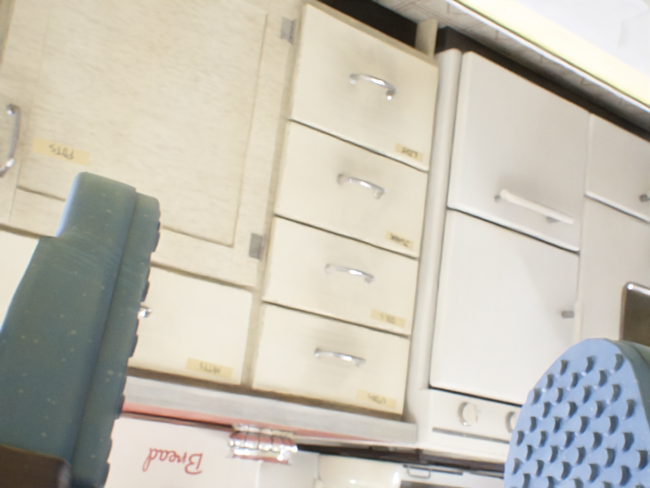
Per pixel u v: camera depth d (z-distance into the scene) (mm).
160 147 1646
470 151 2036
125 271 114
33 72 1509
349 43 1930
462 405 1953
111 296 110
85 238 114
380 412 1914
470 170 2031
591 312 2244
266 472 2333
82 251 112
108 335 107
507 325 2057
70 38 1562
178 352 1621
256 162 1759
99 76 1588
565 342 2173
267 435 1881
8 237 1459
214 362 1663
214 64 1732
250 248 1731
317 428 1757
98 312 107
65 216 118
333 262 1850
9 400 96
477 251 2020
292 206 1801
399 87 2006
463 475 2752
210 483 1972
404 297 1958
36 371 99
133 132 1617
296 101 1831
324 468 2257
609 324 2283
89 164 1561
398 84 2005
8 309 104
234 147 1741
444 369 1926
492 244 2052
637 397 138
